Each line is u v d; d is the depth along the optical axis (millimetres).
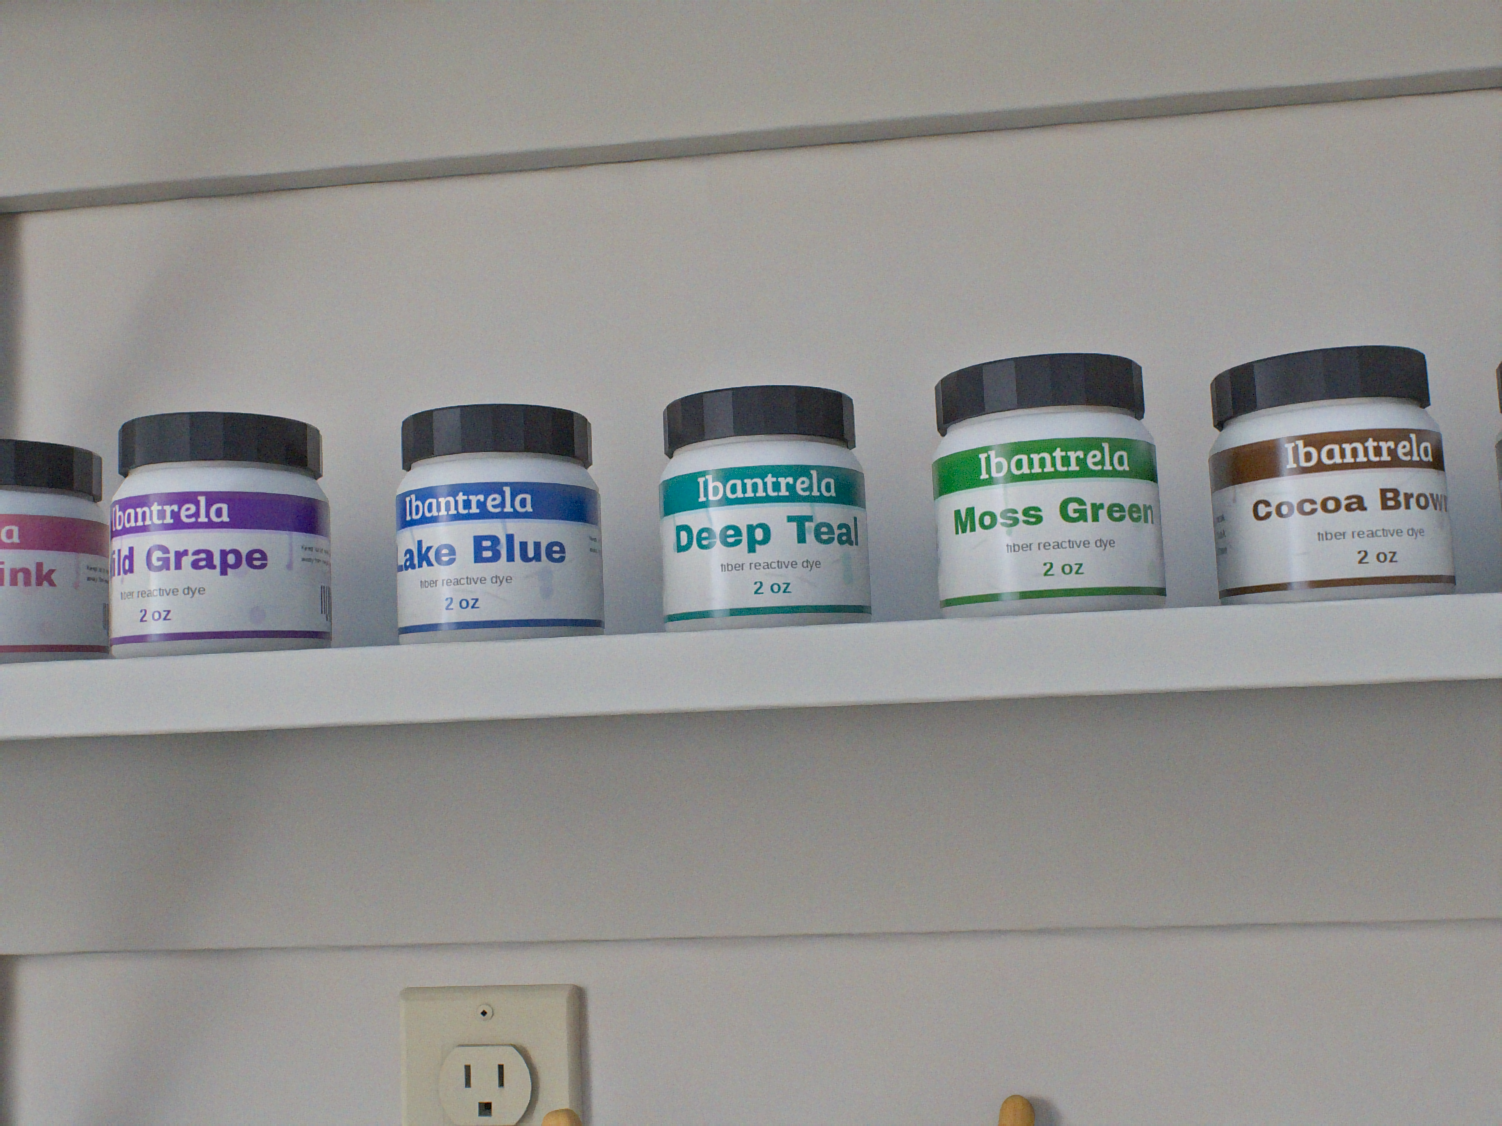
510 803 502
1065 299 517
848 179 530
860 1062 499
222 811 514
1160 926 473
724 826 493
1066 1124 489
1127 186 518
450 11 534
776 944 506
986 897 480
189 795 516
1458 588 492
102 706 332
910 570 514
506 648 322
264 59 540
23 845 521
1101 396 363
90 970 534
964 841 483
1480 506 494
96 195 551
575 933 495
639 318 534
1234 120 516
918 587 513
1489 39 489
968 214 524
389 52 535
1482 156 505
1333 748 472
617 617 524
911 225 526
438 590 389
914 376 520
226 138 539
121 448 397
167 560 381
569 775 500
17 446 416
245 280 554
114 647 392
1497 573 491
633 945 512
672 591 395
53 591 417
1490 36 489
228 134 539
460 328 542
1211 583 501
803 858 488
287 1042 523
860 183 530
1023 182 523
